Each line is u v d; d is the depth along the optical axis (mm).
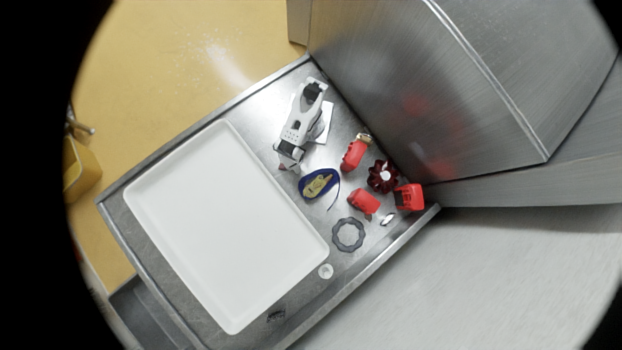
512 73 375
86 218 1313
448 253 605
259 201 731
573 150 342
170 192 682
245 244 705
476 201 580
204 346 633
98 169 1338
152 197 669
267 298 689
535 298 330
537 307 315
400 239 700
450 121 490
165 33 1581
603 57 450
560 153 363
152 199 669
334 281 737
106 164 1391
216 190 710
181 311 643
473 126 448
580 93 407
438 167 631
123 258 1338
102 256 1307
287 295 710
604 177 289
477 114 422
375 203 667
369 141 786
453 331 385
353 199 672
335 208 775
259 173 742
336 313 718
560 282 320
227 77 1630
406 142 683
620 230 302
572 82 406
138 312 1166
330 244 757
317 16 635
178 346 1247
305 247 738
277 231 729
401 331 470
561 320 271
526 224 489
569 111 392
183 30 1611
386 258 684
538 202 419
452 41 370
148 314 1226
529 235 455
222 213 705
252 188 732
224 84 1619
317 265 740
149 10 1576
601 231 333
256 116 767
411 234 709
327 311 633
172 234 667
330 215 769
